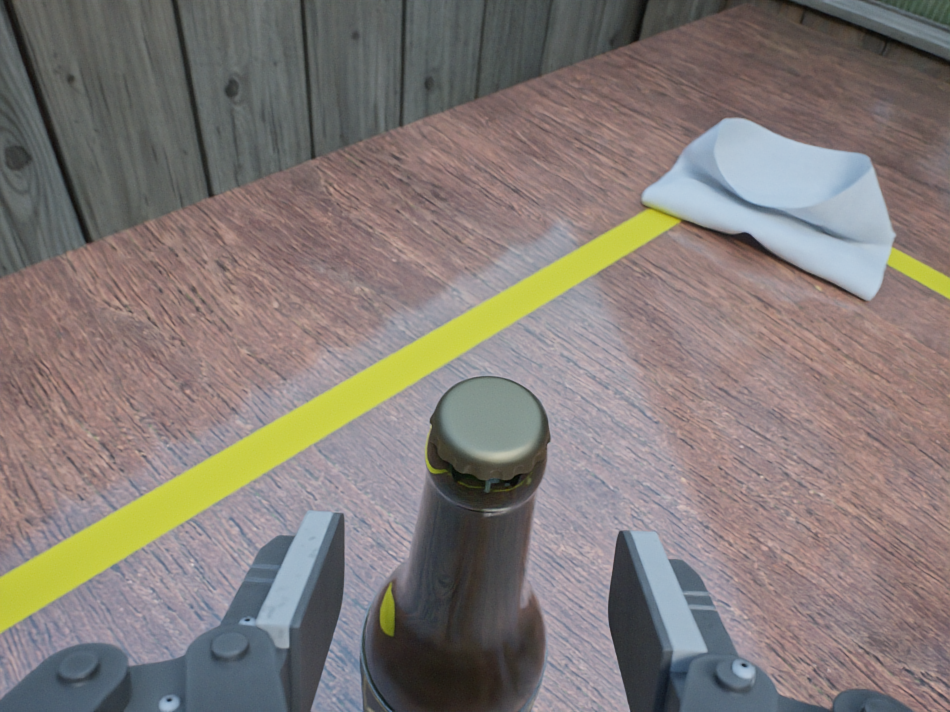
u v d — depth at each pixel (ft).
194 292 1.662
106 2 2.094
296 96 2.771
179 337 1.558
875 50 3.462
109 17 2.124
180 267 1.719
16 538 1.198
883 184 2.297
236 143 2.696
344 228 1.881
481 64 3.427
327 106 2.911
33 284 1.635
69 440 1.347
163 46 2.293
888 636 1.208
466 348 1.609
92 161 2.336
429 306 1.697
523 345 1.632
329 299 1.684
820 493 1.410
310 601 0.372
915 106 2.756
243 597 0.387
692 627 0.365
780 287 1.865
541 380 1.561
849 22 3.487
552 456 1.420
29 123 2.127
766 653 1.171
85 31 2.098
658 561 0.422
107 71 2.210
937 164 2.432
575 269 1.842
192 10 2.291
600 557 1.272
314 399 1.469
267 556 0.426
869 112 2.674
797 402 1.579
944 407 1.607
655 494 1.377
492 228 1.937
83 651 0.309
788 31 3.198
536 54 3.677
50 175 2.260
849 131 2.544
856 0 3.462
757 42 3.066
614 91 2.594
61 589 1.144
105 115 2.283
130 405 1.417
